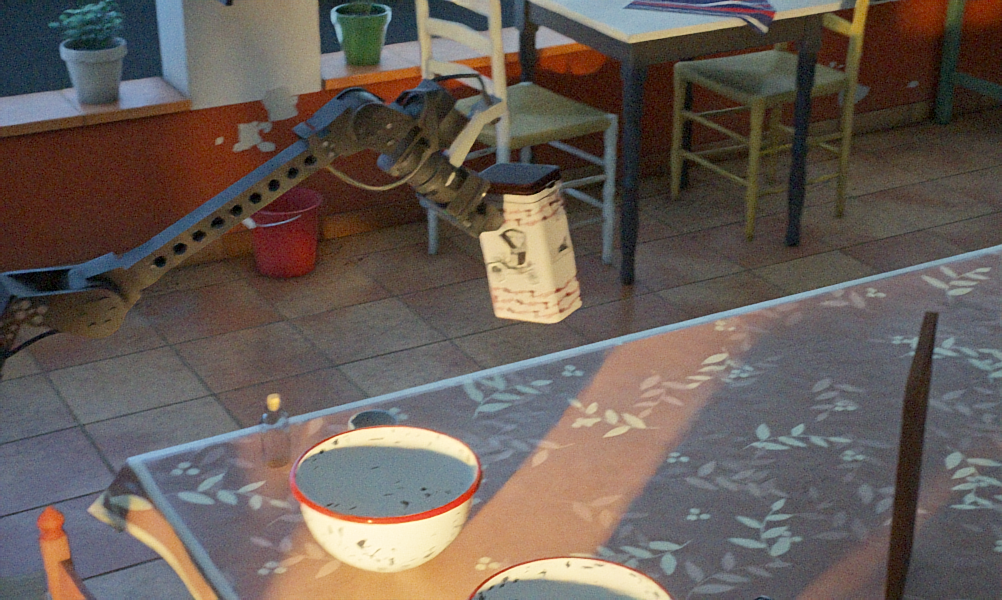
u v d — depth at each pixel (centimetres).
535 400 253.0
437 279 485.3
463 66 465.4
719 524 221.3
